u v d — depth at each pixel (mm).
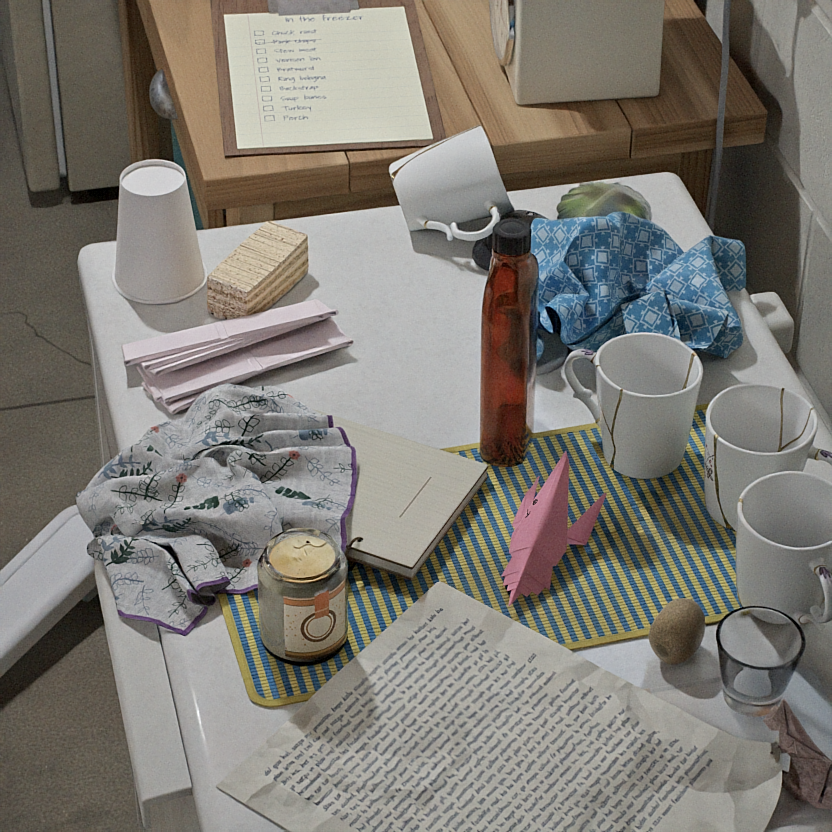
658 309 2005
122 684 1782
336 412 2012
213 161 2317
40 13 3509
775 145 2465
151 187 2090
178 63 2462
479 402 2026
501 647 1788
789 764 1699
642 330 2011
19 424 3327
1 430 3316
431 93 2416
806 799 1666
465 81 2441
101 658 2966
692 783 1683
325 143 2337
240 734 1719
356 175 2331
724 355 2075
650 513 1912
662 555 1873
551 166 2382
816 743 1715
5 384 3397
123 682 1783
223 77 2435
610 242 2093
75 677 2940
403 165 2189
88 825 2752
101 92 3620
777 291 2513
